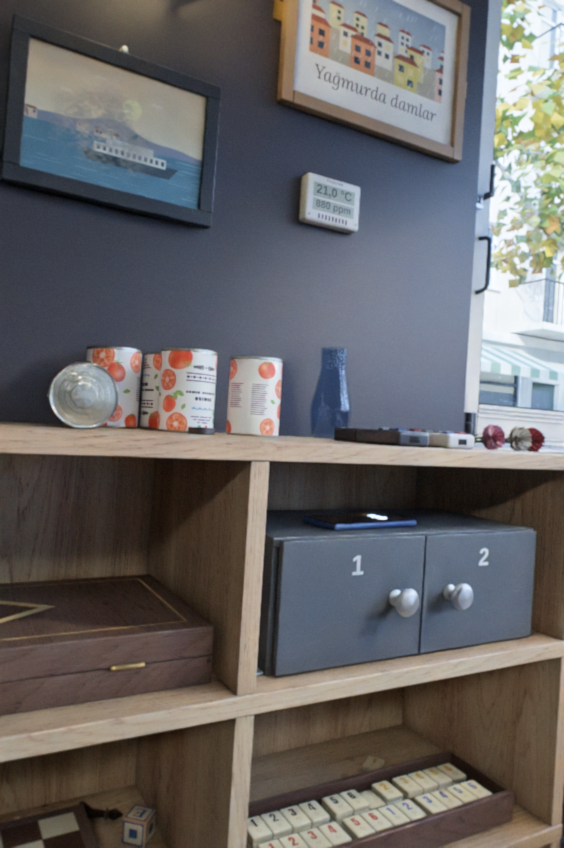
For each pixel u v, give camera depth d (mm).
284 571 715
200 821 728
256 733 1058
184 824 771
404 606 761
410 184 1194
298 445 686
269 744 1071
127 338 941
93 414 687
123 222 934
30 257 873
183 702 641
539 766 937
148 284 955
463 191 1259
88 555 916
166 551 885
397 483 1190
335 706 1135
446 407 1254
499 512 1030
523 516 987
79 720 590
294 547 720
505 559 888
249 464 665
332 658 750
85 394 683
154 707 626
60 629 650
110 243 925
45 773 895
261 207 1043
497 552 880
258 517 667
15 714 594
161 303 965
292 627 722
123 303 937
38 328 881
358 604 766
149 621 693
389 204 1171
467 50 1226
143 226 948
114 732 597
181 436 631
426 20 1187
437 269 1232
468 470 1095
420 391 1220
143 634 653
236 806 665
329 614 746
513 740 981
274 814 845
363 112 1123
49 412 891
